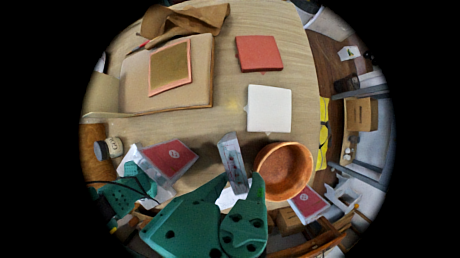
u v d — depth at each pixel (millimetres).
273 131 156
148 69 113
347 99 759
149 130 158
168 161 102
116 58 116
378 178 520
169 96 125
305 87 158
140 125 155
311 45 798
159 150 103
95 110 73
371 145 665
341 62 837
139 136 158
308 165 135
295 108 164
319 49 808
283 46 142
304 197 146
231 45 140
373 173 602
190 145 167
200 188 73
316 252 381
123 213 62
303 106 164
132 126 153
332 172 1117
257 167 120
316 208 112
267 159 170
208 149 170
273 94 146
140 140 160
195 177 178
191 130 163
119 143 146
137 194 97
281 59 135
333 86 902
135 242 659
